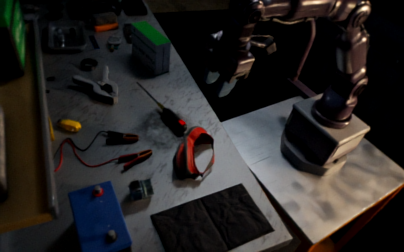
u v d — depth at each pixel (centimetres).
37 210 35.3
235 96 256.2
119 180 79.4
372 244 175.3
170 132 93.8
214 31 332.7
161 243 69.1
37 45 56.4
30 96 48.4
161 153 87.5
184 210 75.4
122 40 127.8
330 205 100.1
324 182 106.7
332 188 105.2
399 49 164.8
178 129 93.4
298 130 108.6
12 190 36.7
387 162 117.8
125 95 103.4
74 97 99.4
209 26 339.5
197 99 106.9
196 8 369.0
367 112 188.8
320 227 93.9
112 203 62.8
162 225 71.8
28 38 59.8
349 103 95.8
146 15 146.5
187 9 363.8
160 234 70.2
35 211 35.2
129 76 111.1
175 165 85.1
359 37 75.8
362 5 66.0
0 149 37.0
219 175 84.8
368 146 122.9
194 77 267.7
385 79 172.7
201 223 73.6
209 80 68.6
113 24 131.9
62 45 115.9
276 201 99.1
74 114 94.0
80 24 128.9
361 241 175.8
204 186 81.5
